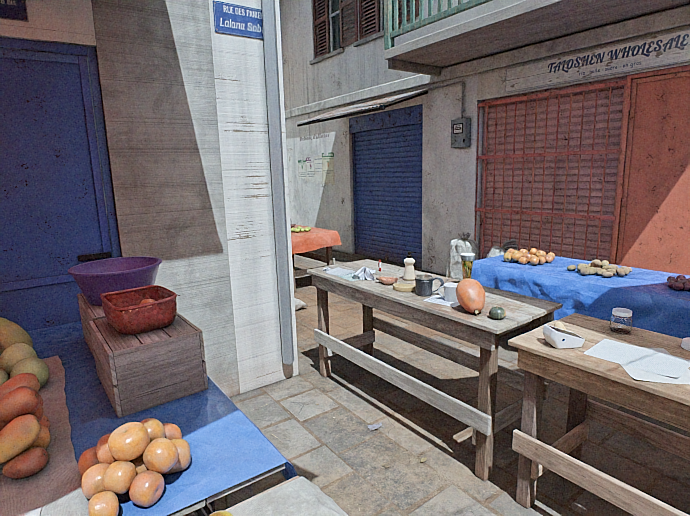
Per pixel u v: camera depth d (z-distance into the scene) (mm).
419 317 2176
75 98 2165
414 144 6229
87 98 2185
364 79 6762
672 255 3809
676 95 3618
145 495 872
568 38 4152
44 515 871
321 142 7971
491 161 5297
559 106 4415
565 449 1908
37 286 2178
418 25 4549
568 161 4550
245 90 2614
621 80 3908
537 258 3416
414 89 5951
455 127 5359
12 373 1353
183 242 2529
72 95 2155
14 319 2147
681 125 3620
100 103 2207
